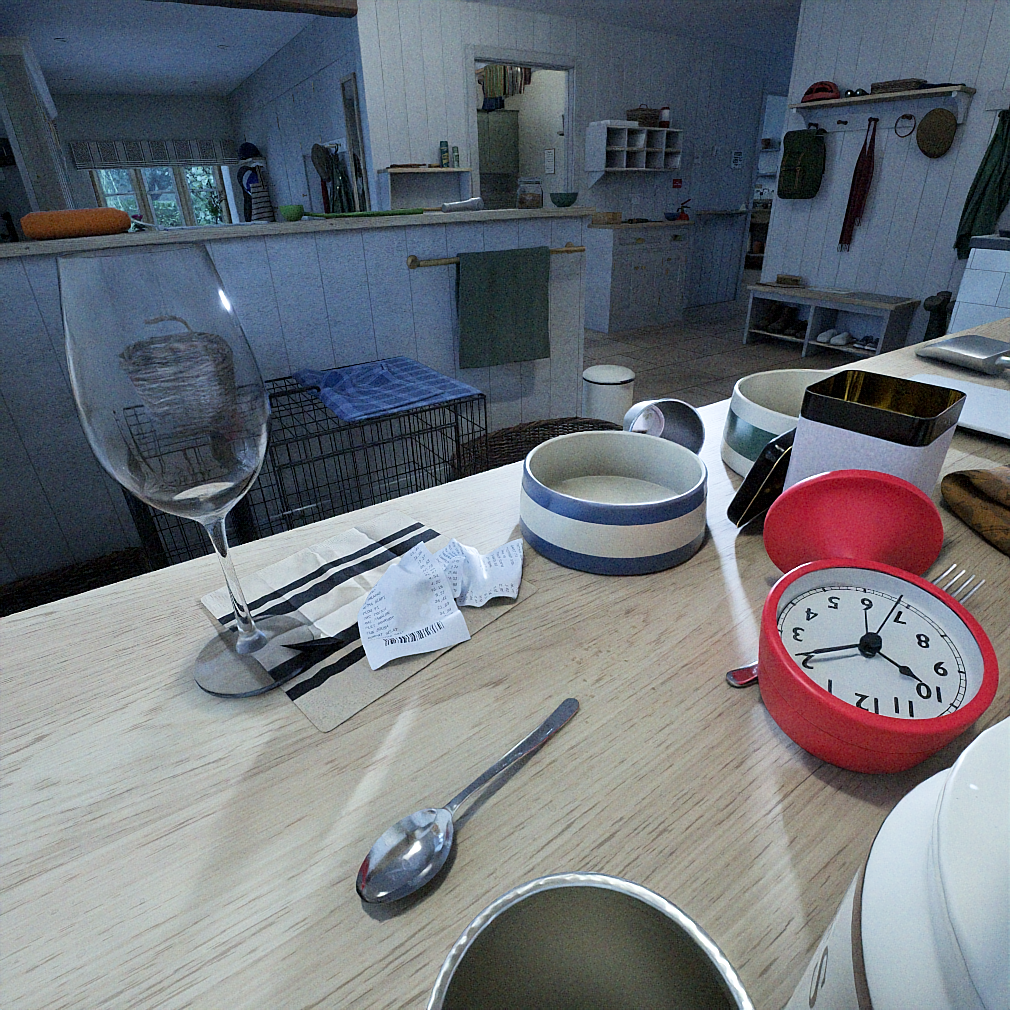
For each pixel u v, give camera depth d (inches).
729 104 213.08
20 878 9.10
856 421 14.13
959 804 4.02
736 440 21.42
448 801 10.28
